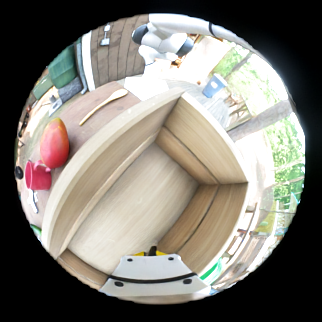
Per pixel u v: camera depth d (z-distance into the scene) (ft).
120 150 0.251
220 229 0.280
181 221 0.566
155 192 0.639
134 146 0.353
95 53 1.095
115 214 0.509
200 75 5.919
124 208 0.542
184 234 0.433
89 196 0.253
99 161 0.177
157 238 0.539
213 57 3.237
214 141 0.346
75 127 0.624
